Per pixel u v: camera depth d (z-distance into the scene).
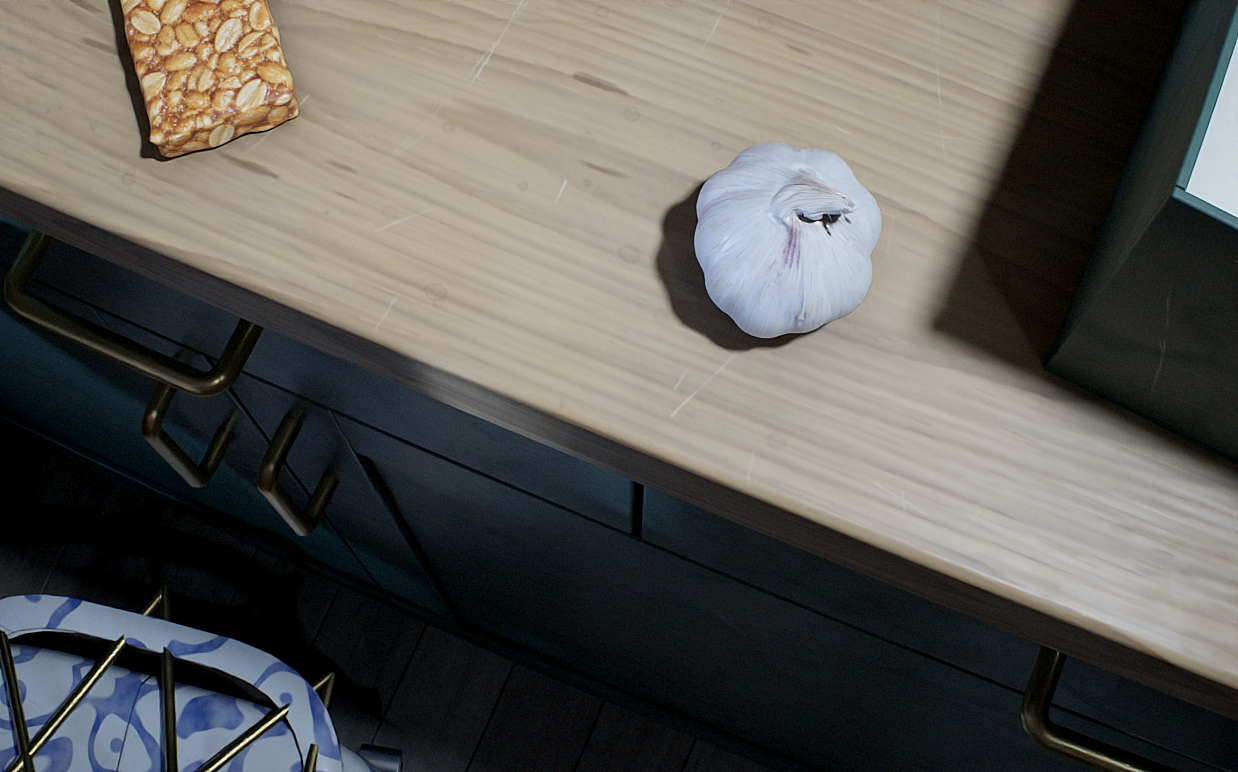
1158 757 0.599
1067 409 0.406
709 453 0.402
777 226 0.379
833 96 0.438
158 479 1.142
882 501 0.397
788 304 0.385
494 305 0.417
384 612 1.292
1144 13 0.449
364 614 1.292
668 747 1.253
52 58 0.446
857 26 0.446
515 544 0.762
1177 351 0.362
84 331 0.543
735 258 0.384
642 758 1.250
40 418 1.131
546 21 0.447
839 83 0.440
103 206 0.428
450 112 0.437
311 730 0.993
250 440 0.777
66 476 1.334
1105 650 0.397
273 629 1.287
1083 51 0.444
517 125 0.435
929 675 0.625
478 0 0.450
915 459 0.401
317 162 0.432
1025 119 0.436
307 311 0.419
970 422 0.405
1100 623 0.386
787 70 0.441
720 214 0.386
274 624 1.289
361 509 0.824
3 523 1.319
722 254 0.387
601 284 0.419
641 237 0.423
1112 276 0.348
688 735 1.158
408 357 0.416
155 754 0.995
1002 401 0.407
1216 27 0.342
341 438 0.674
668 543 0.597
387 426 0.614
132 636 1.014
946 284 0.418
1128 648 0.387
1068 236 0.423
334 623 1.289
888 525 0.395
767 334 0.395
